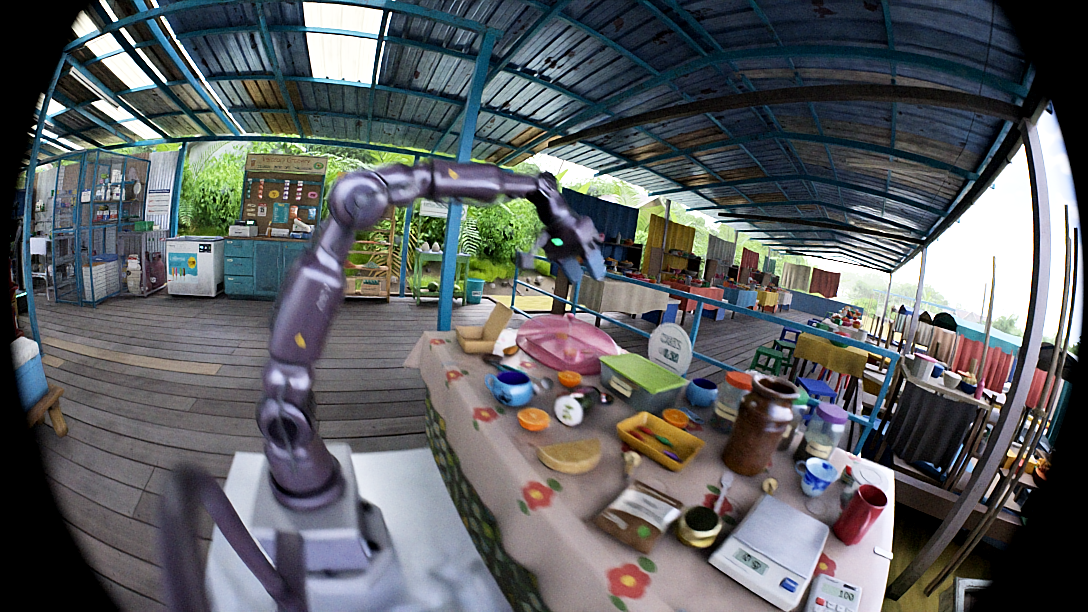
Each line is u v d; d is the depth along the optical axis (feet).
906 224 9.166
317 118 10.183
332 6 4.278
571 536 1.216
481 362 3.279
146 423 1.891
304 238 10.792
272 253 9.979
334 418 4.931
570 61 7.616
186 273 7.397
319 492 0.955
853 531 0.754
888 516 0.760
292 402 0.914
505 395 2.400
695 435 2.228
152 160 5.773
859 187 8.841
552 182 1.608
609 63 7.536
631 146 13.509
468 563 1.306
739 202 19.531
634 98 9.286
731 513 1.310
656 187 19.567
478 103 5.991
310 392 1.092
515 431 2.129
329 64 6.689
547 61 7.709
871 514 0.703
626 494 1.478
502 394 2.408
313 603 0.671
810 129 7.342
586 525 1.297
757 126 9.007
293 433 0.893
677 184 17.701
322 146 40.469
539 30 5.810
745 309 6.011
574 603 1.015
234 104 7.017
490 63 7.700
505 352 3.565
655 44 6.235
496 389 2.445
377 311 12.373
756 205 18.176
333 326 9.594
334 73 7.256
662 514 1.292
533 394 2.702
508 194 1.526
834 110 5.454
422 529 1.486
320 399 5.365
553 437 2.114
